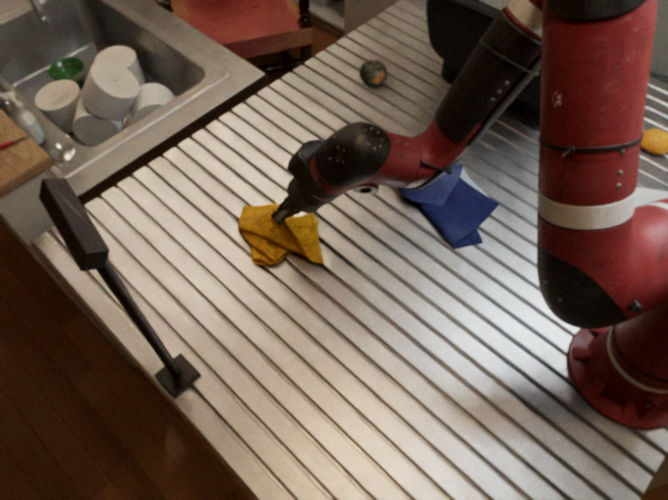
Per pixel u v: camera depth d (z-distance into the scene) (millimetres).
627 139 553
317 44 2951
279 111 1366
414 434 913
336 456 882
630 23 501
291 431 905
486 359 975
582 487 852
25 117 1283
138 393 1851
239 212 1171
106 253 543
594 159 562
